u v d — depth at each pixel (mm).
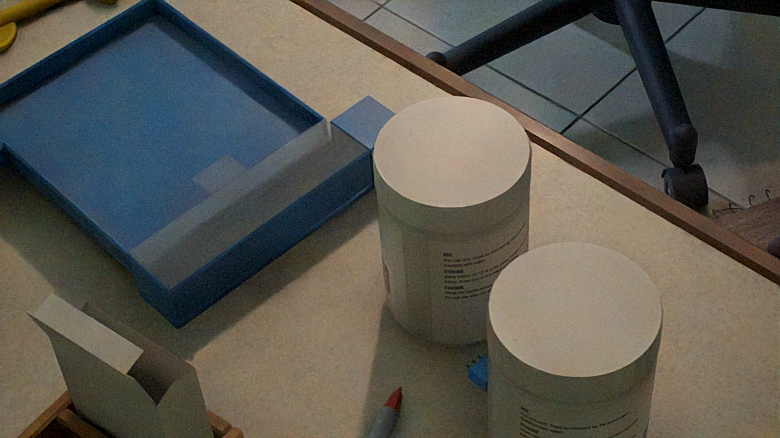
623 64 2266
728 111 2186
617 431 690
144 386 736
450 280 763
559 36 2316
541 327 669
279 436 776
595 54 2284
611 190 879
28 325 834
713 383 783
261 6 1009
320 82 955
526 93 2235
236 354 813
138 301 842
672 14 2337
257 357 811
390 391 791
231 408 789
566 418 674
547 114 2202
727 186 2087
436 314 786
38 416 792
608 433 687
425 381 794
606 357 656
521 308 677
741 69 2244
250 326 825
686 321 812
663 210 867
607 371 651
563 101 2219
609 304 676
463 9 2372
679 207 867
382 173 739
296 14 1001
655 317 670
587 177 887
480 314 787
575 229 860
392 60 970
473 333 798
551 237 857
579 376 650
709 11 2337
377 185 751
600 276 687
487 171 736
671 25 2320
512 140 749
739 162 2116
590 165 893
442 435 771
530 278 689
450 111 766
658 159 2129
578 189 881
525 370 660
